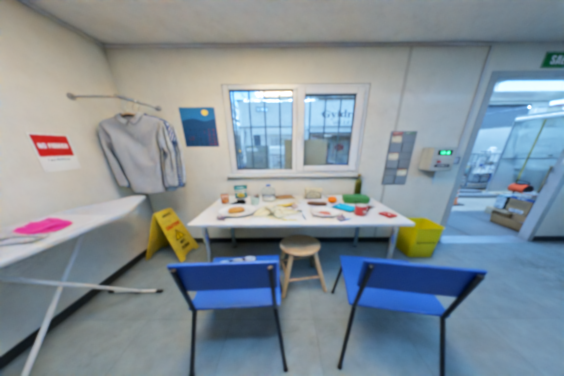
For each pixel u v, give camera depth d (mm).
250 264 663
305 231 2038
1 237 708
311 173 1806
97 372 882
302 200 1666
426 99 1563
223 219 1212
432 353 955
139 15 1111
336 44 1412
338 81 1515
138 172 1424
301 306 1241
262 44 1412
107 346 998
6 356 913
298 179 1820
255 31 1271
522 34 1324
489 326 1096
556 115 3102
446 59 1460
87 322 1136
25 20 995
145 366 905
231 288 735
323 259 1759
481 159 4100
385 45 1415
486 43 1410
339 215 1208
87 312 1206
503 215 2588
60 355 956
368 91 1546
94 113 1353
